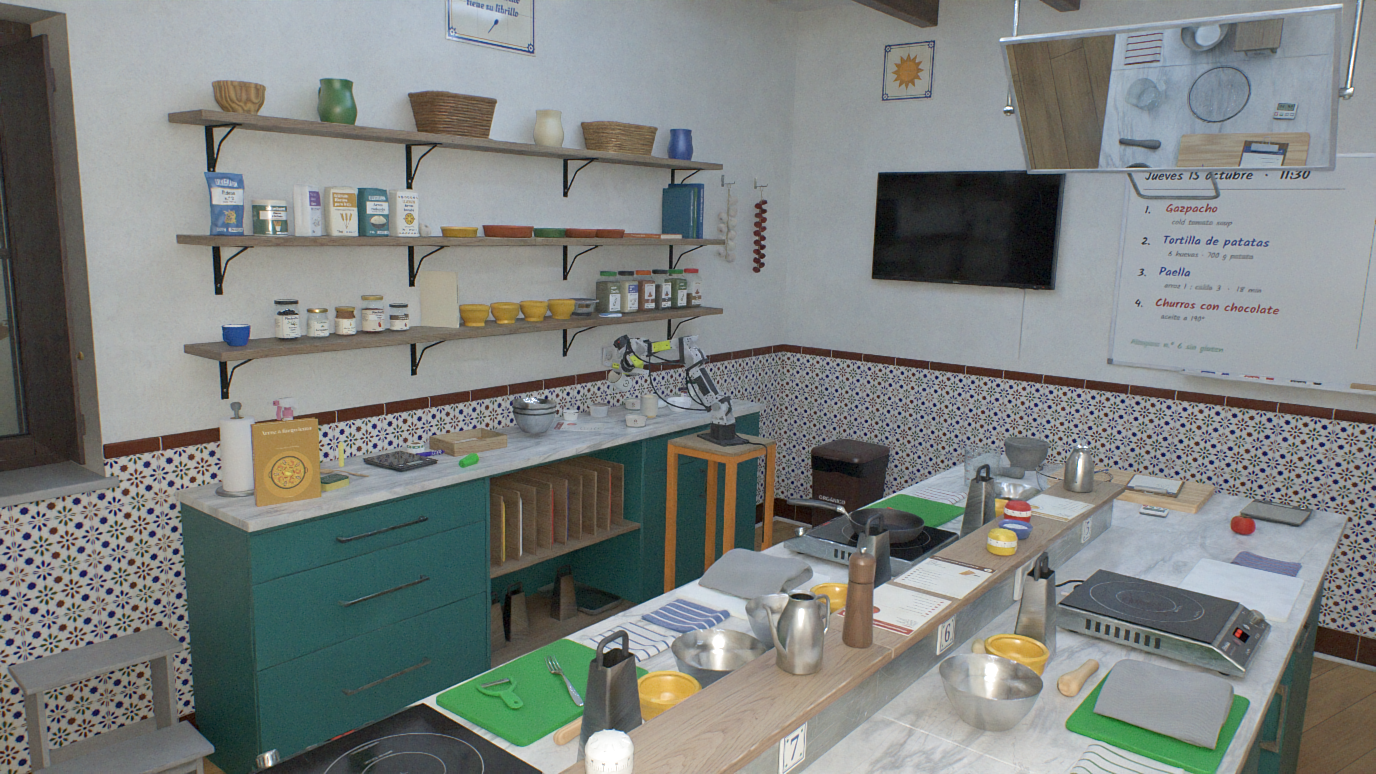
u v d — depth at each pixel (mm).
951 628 1971
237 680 2923
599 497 4033
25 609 2743
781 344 5645
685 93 4694
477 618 3480
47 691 2816
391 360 3590
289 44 3130
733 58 4952
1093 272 4527
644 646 1983
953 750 1632
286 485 2919
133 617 2978
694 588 2293
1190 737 1645
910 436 5224
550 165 4076
